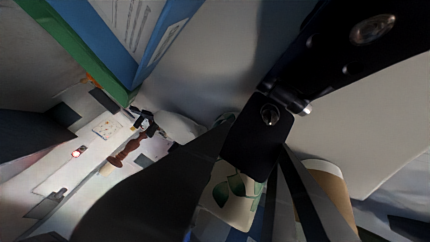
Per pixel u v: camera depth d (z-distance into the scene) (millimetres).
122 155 400
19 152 317
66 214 1883
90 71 301
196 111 184
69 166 1992
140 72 103
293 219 53
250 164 63
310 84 59
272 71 67
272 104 74
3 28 243
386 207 170
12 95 401
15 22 244
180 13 53
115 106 839
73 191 1935
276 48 65
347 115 66
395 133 55
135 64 164
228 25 70
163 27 53
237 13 62
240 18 63
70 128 1562
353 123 67
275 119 70
